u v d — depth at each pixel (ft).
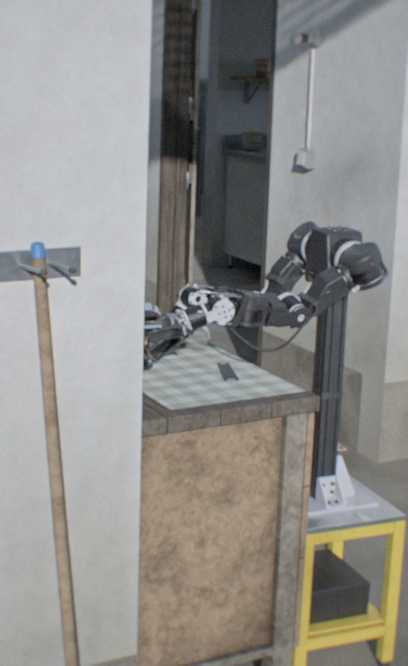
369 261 9.976
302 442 10.058
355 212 16.555
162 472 9.547
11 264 7.835
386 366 16.292
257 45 28.760
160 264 21.869
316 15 16.893
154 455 9.473
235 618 10.265
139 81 7.994
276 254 18.423
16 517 8.322
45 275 7.518
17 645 8.569
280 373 18.642
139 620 9.781
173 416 9.352
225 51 28.382
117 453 8.596
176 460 9.584
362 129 16.230
